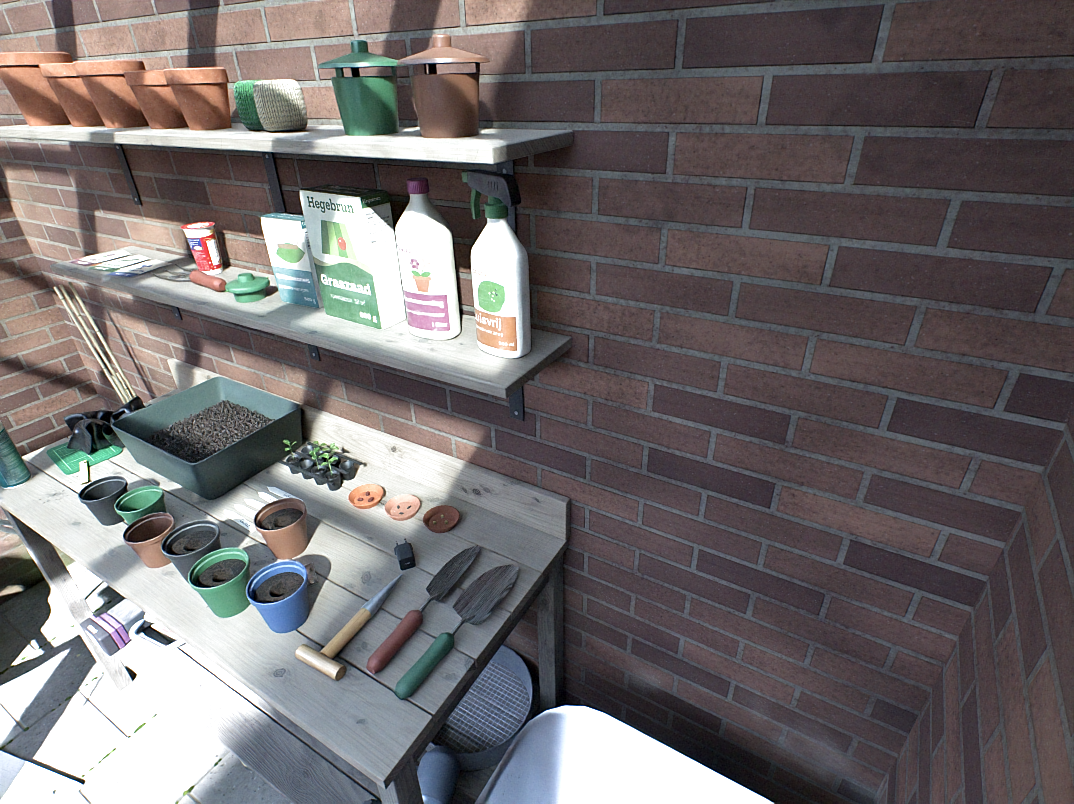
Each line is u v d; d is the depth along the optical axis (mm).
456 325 982
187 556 1063
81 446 1507
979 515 772
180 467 1305
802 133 687
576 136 830
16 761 1659
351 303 1046
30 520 1297
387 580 1112
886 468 808
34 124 1301
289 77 1061
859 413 795
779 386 837
